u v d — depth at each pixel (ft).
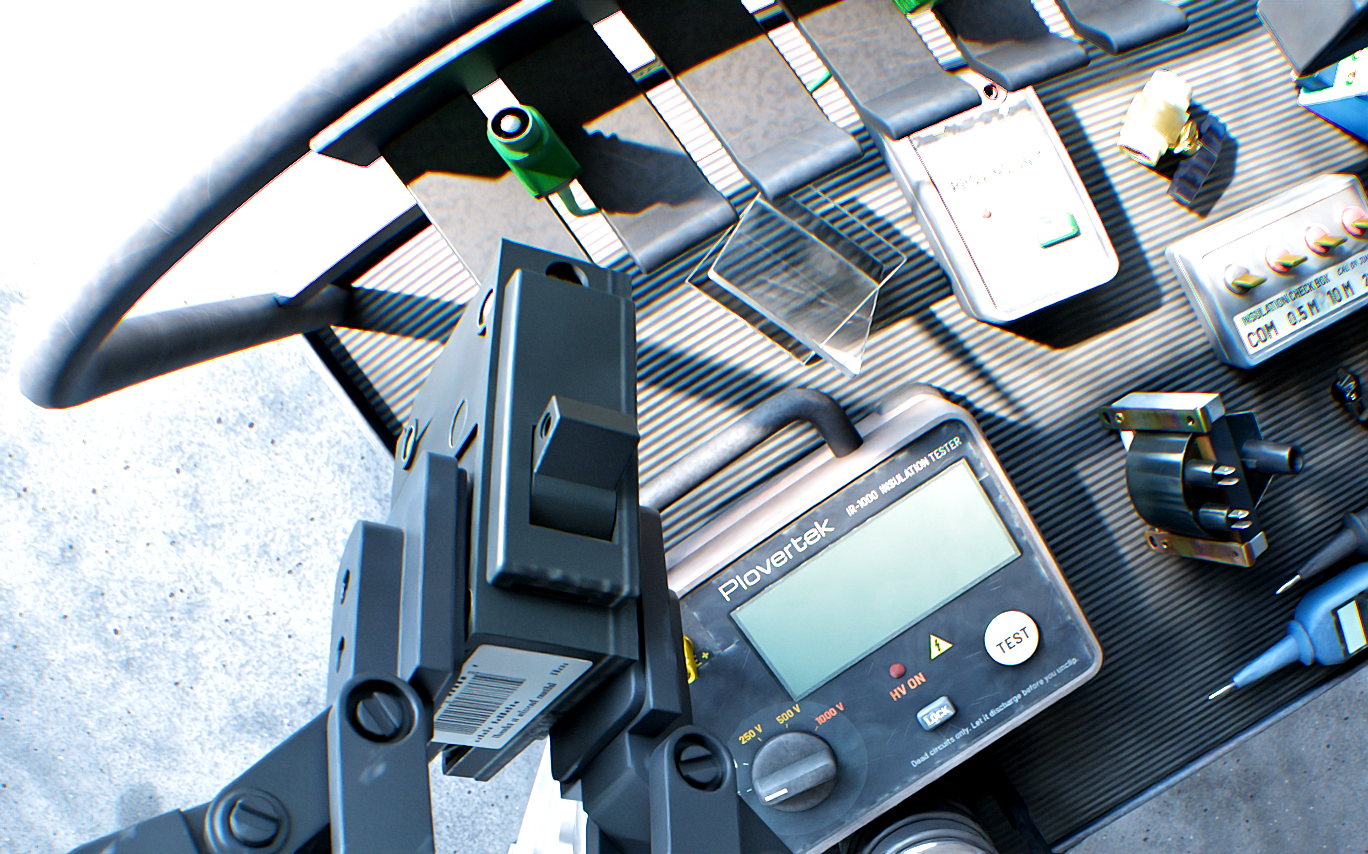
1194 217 1.483
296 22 3.043
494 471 0.479
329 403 3.976
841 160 0.606
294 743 0.423
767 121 0.614
